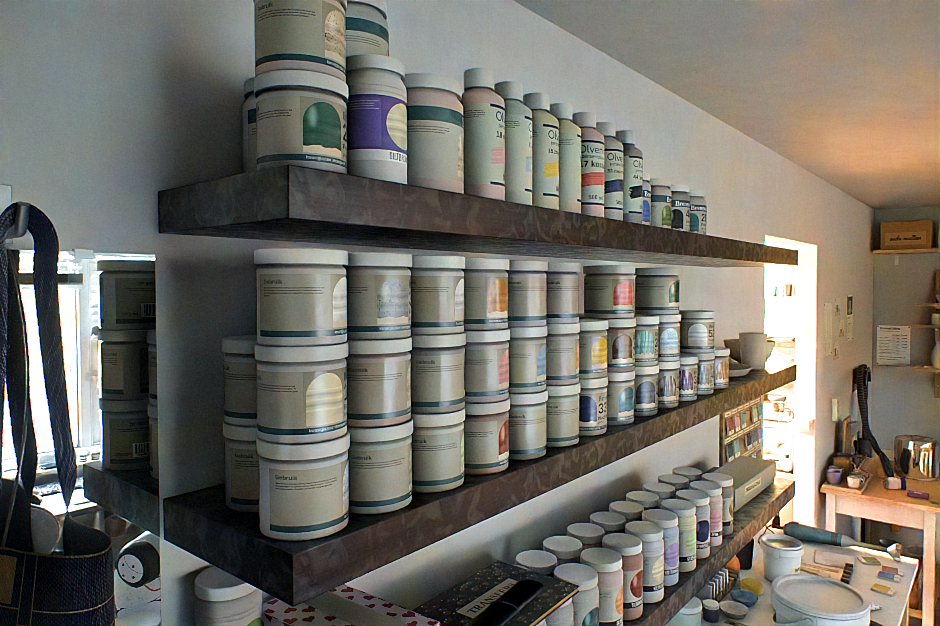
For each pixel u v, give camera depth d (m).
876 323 4.888
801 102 2.028
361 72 0.703
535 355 0.940
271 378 0.639
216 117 0.818
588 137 1.057
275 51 0.629
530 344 0.935
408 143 0.769
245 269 0.852
